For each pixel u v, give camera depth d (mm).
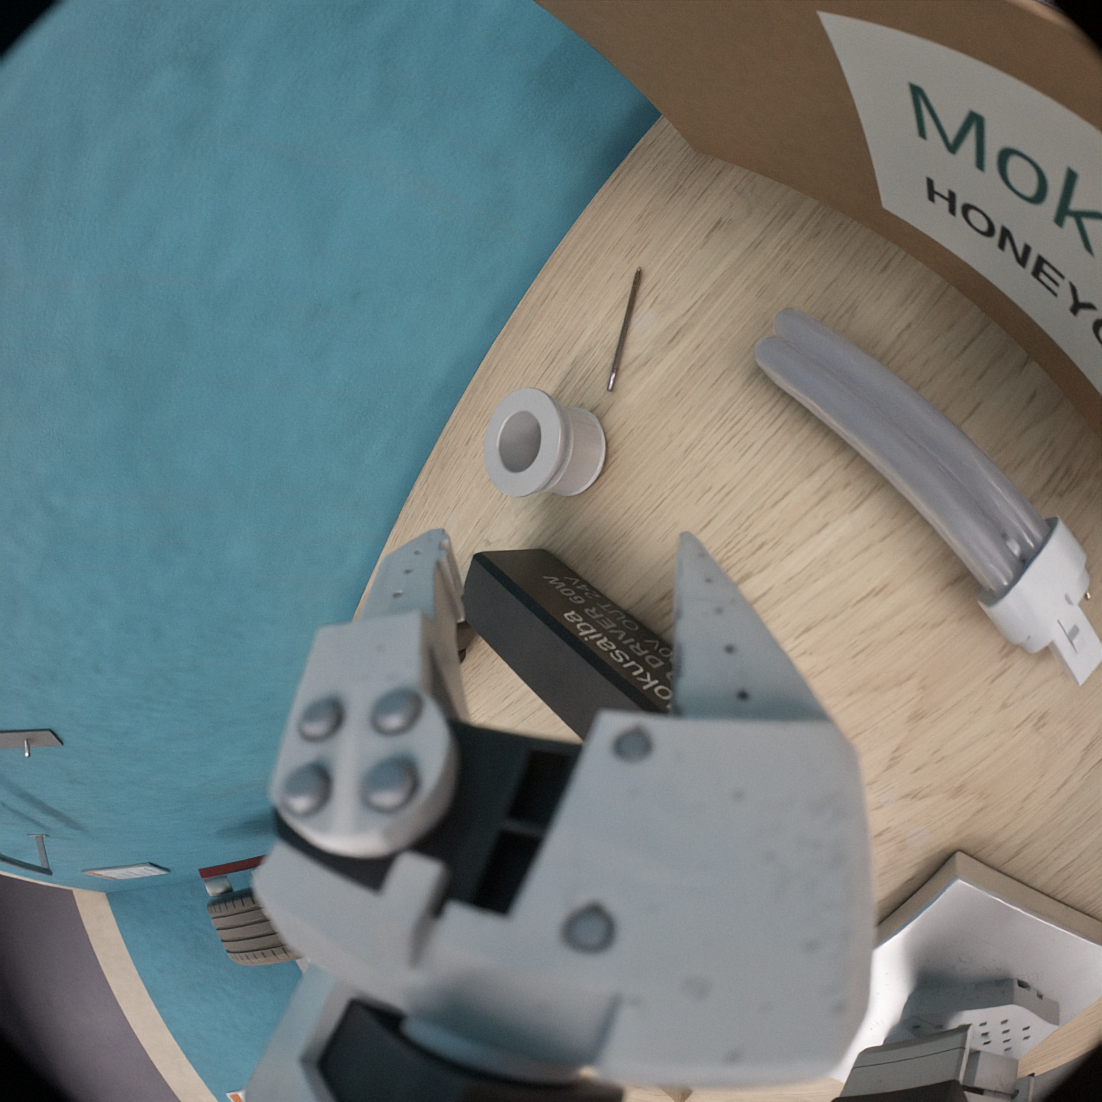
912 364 106
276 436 223
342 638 58
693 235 156
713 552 162
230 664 355
